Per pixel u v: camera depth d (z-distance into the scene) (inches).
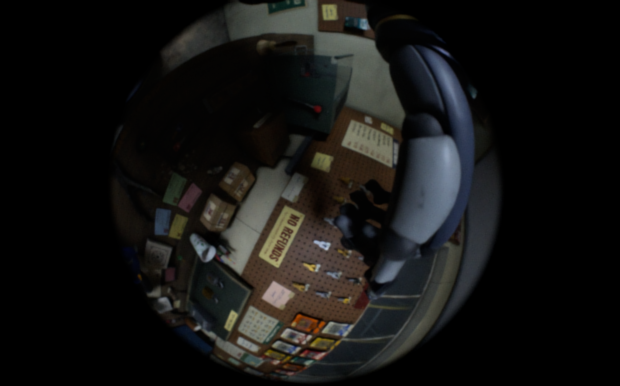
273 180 24.05
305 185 22.50
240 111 14.44
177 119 6.04
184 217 10.67
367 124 29.79
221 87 9.14
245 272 15.99
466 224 13.64
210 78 7.09
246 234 19.69
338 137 27.38
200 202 13.40
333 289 14.68
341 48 17.19
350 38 13.20
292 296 14.31
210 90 8.18
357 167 23.76
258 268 16.56
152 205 5.45
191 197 11.53
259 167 25.52
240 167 17.42
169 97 3.90
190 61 3.21
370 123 30.07
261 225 20.41
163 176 6.74
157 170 5.76
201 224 14.20
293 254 17.58
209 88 7.89
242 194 18.76
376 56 15.10
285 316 12.35
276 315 12.38
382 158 24.52
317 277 15.80
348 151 25.53
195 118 8.18
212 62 5.69
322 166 24.04
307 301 13.87
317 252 17.60
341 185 22.25
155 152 4.97
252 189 23.40
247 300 12.50
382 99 26.02
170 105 4.55
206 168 13.02
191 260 11.89
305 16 8.88
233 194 16.55
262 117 15.01
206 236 15.50
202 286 11.83
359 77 23.56
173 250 8.34
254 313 12.12
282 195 21.81
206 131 10.80
